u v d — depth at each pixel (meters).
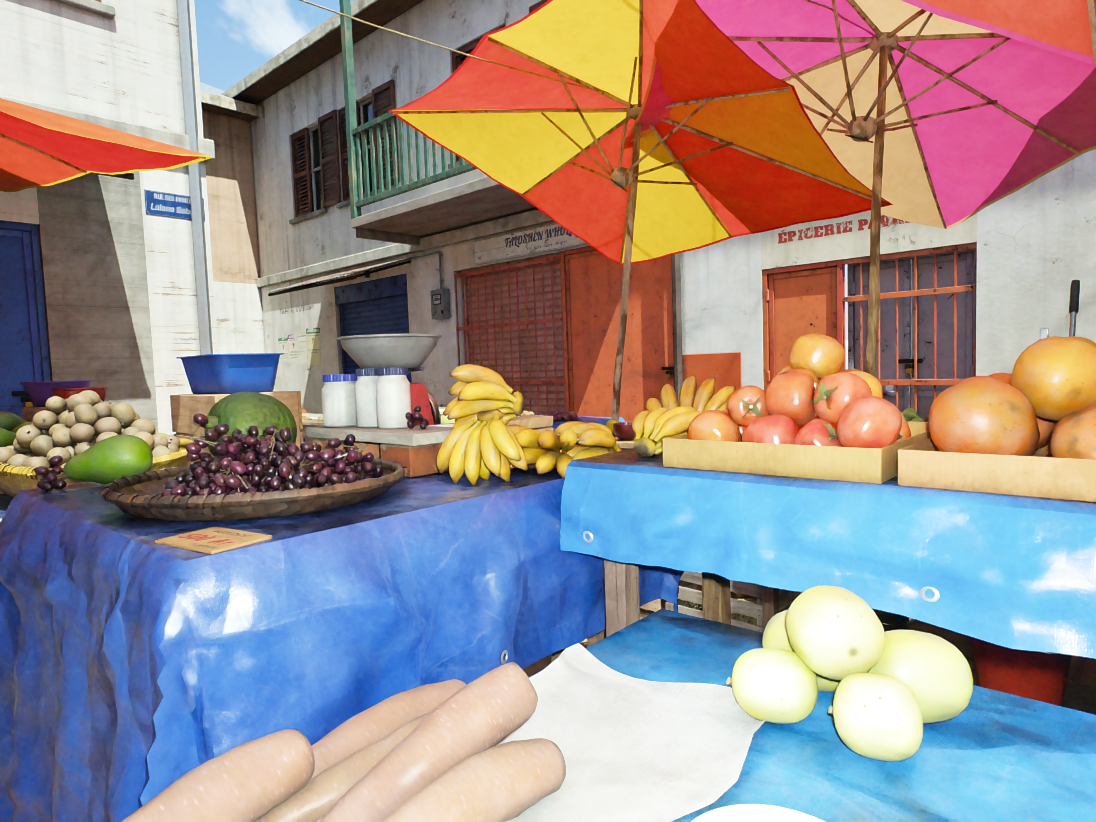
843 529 0.849
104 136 2.851
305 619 0.828
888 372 5.026
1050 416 0.844
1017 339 4.360
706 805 0.525
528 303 7.416
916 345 4.773
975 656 2.125
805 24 2.963
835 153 3.741
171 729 0.703
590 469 1.141
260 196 10.980
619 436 2.885
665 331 6.160
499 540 1.072
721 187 4.000
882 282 5.009
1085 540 0.695
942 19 2.772
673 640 0.851
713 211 4.204
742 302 5.592
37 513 1.157
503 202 6.706
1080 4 1.485
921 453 0.829
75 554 0.980
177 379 4.952
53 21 4.365
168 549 0.812
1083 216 4.096
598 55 3.254
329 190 9.546
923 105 3.304
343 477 1.201
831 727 0.638
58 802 0.972
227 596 0.769
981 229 4.447
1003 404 0.804
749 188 3.903
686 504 1.003
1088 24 1.520
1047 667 1.976
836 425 0.987
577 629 1.212
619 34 3.070
